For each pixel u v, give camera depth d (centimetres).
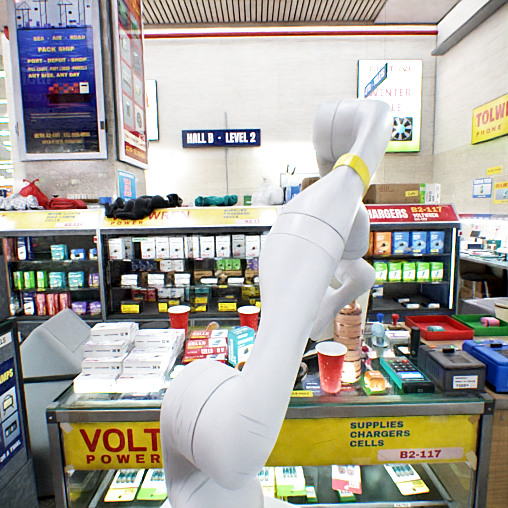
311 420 78.6
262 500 32.6
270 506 52.8
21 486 130.8
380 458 79.8
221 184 623.1
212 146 609.3
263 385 28.8
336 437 79.1
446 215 231.9
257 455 27.9
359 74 596.6
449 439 79.4
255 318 114.7
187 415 28.7
